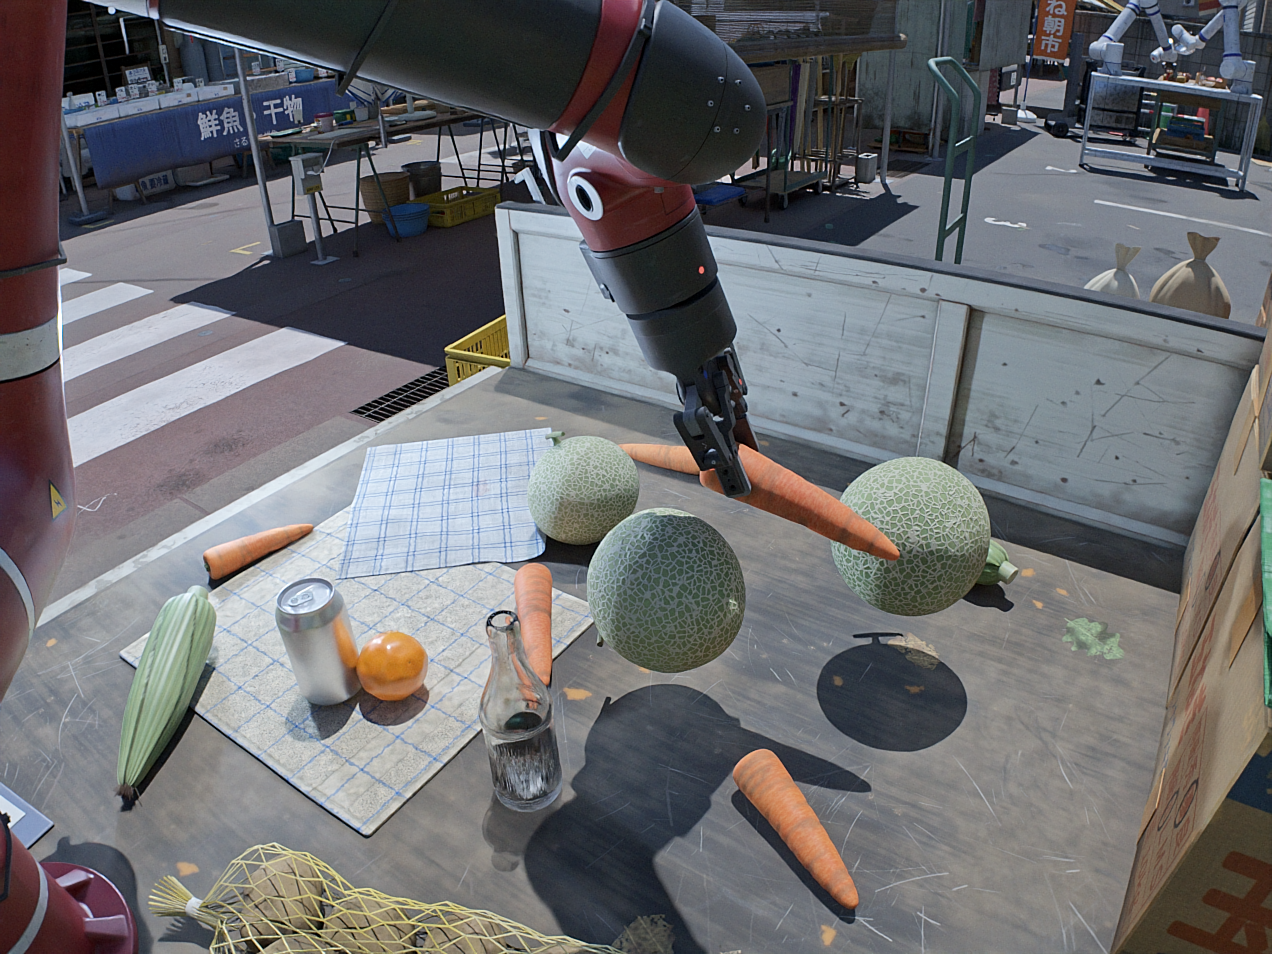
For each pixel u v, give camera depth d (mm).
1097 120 8378
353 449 1256
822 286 1111
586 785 711
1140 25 8629
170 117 6631
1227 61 5883
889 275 1036
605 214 521
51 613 973
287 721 775
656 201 538
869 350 1114
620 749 745
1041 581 925
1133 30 8704
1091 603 886
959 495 708
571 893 620
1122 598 890
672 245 558
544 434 1271
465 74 350
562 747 749
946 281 996
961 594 723
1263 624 451
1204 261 2473
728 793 698
